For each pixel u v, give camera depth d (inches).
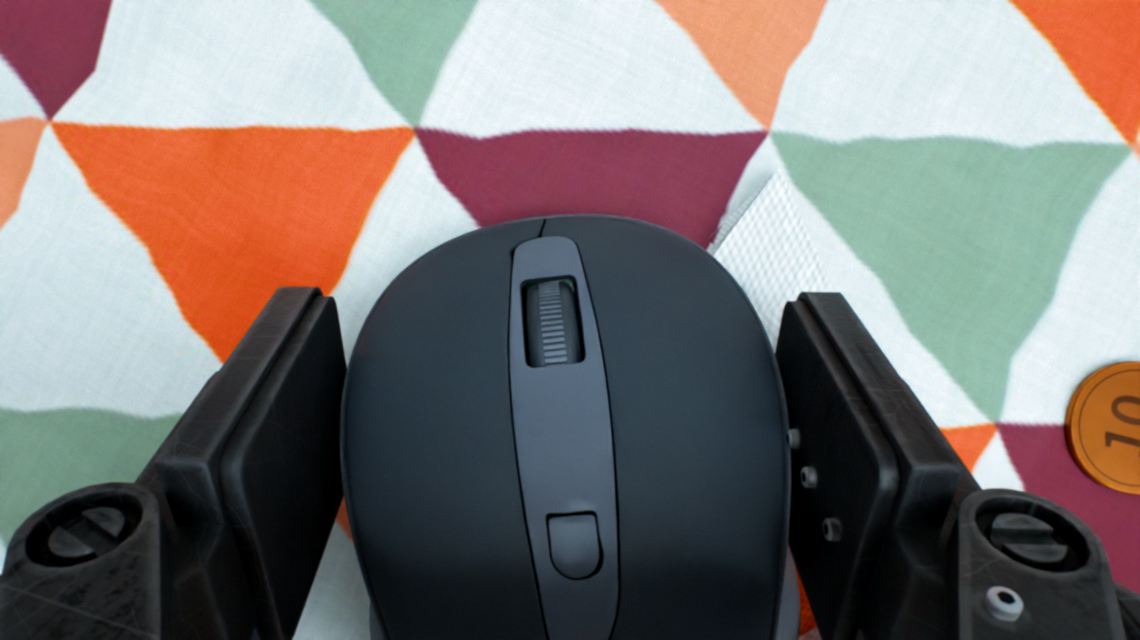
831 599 3.46
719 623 3.65
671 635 3.62
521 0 5.35
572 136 5.32
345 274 5.30
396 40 5.34
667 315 4.26
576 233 4.72
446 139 5.32
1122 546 5.23
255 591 3.24
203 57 5.34
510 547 3.70
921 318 5.19
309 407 3.75
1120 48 5.27
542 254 4.55
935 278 5.25
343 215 5.31
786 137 5.31
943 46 5.32
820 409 3.62
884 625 3.08
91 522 2.72
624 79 5.33
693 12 5.34
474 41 5.34
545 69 5.34
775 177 5.07
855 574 3.21
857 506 3.17
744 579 3.69
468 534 3.74
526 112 5.33
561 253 4.55
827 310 3.91
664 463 3.82
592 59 5.34
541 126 5.32
